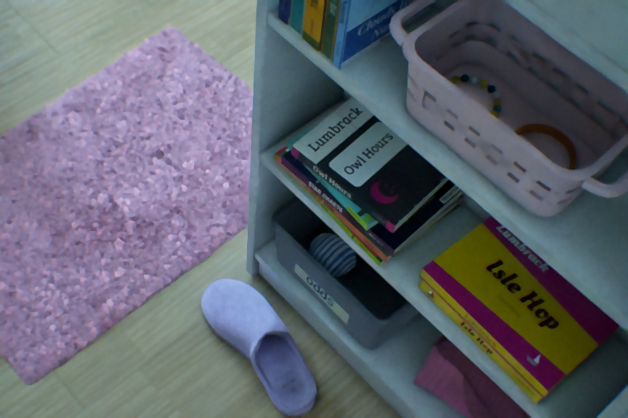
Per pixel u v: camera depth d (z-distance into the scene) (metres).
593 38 0.628
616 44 0.616
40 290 1.367
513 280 1.019
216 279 1.405
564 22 0.640
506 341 0.977
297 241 1.359
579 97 0.852
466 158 0.845
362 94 0.891
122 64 1.623
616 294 0.786
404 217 1.037
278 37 0.989
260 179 1.197
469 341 1.023
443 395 1.223
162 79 1.611
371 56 0.918
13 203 1.448
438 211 1.078
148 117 1.565
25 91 1.581
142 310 1.367
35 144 1.516
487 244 1.043
